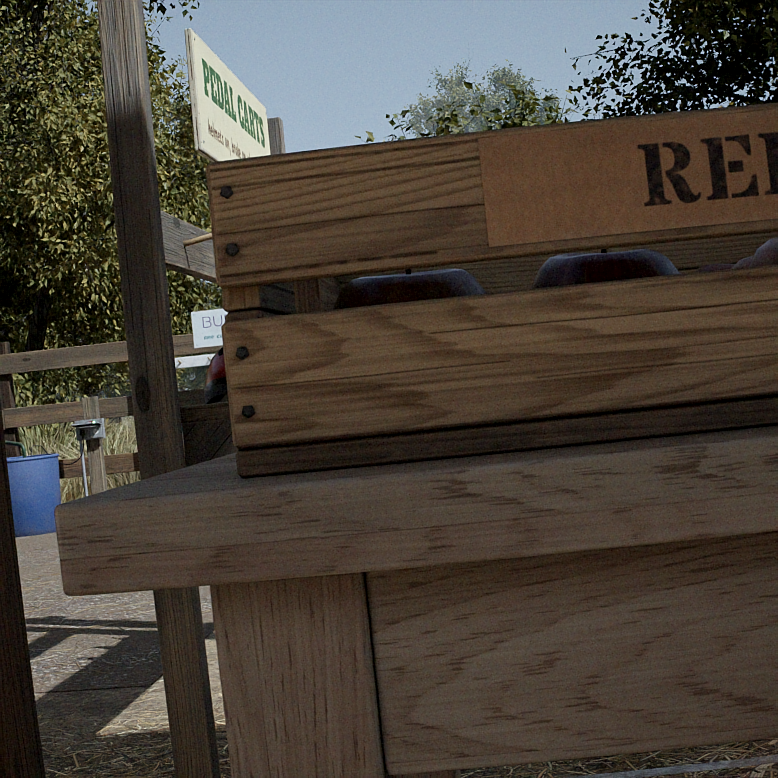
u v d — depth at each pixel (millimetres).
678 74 18530
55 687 4123
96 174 16800
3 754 1187
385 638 592
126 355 10448
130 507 565
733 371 605
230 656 591
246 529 562
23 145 15409
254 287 629
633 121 606
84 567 567
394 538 558
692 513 549
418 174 613
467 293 660
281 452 622
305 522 560
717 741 583
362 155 615
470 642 589
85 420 10120
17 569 1274
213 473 696
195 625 2717
